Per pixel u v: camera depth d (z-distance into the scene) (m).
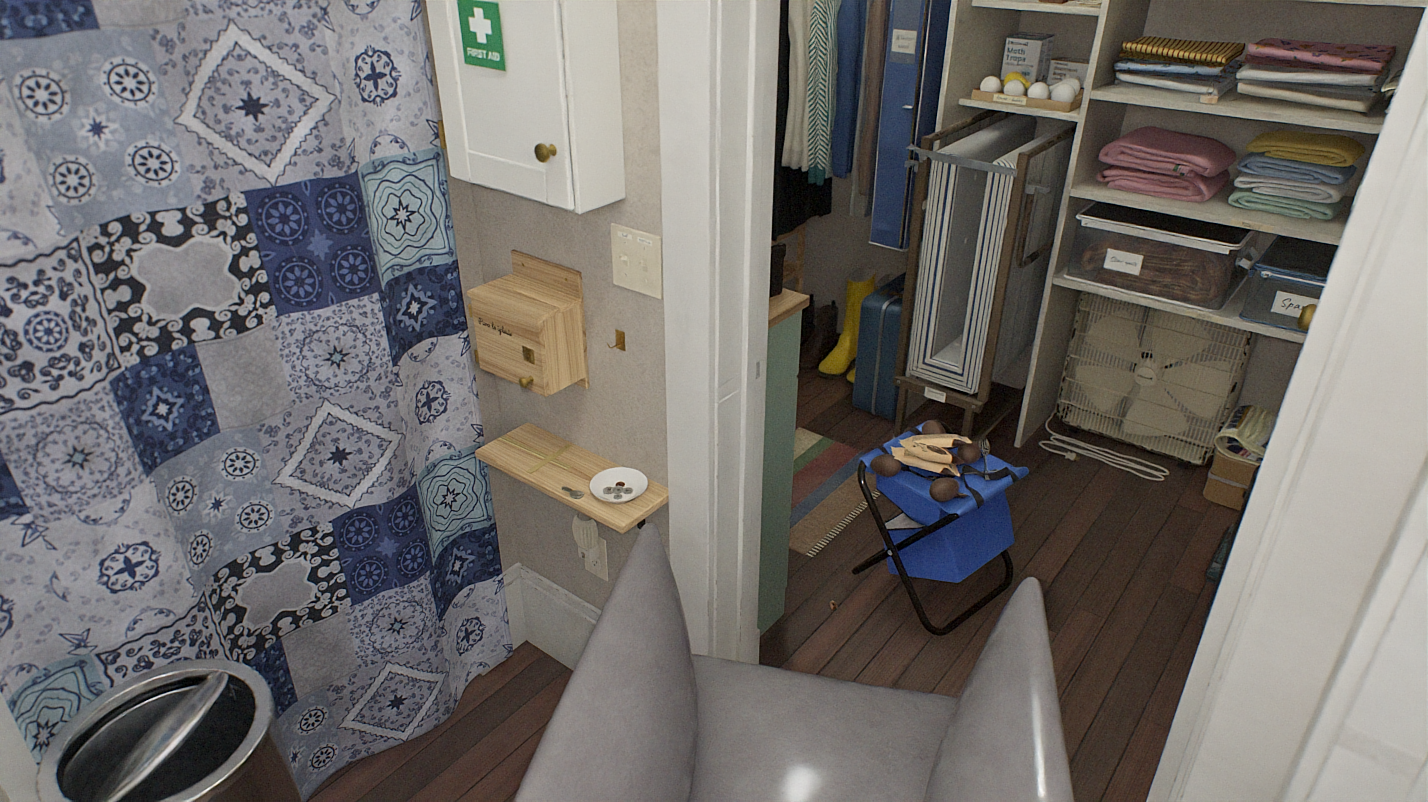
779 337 2.038
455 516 2.042
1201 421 3.215
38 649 1.434
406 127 1.643
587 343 1.830
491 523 2.106
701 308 1.574
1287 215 2.558
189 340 1.477
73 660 1.472
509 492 2.228
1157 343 3.084
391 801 2.014
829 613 2.514
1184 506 2.943
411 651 2.003
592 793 1.221
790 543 2.761
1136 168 2.717
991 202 2.663
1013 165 2.598
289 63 1.435
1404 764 0.994
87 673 1.492
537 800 1.183
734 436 1.751
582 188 1.519
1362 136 2.642
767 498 2.228
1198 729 1.404
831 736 1.544
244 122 1.430
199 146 1.382
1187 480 3.066
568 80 1.433
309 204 1.534
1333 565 1.105
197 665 1.553
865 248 3.771
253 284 1.513
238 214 1.468
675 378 1.682
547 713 2.218
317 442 1.698
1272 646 1.189
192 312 1.462
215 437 1.569
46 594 1.408
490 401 2.087
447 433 1.947
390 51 1.581
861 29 2.909
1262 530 1.309
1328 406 1.042
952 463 2.394
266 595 1.740
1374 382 1.006
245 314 1.510
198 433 1.539
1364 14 2.540
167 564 1.508
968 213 2.868
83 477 1.371
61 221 1.275
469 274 1.929
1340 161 2.451
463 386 1.921
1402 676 0.960
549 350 1.749
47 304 1.263
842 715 1.591
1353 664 0.990
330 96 1.483
